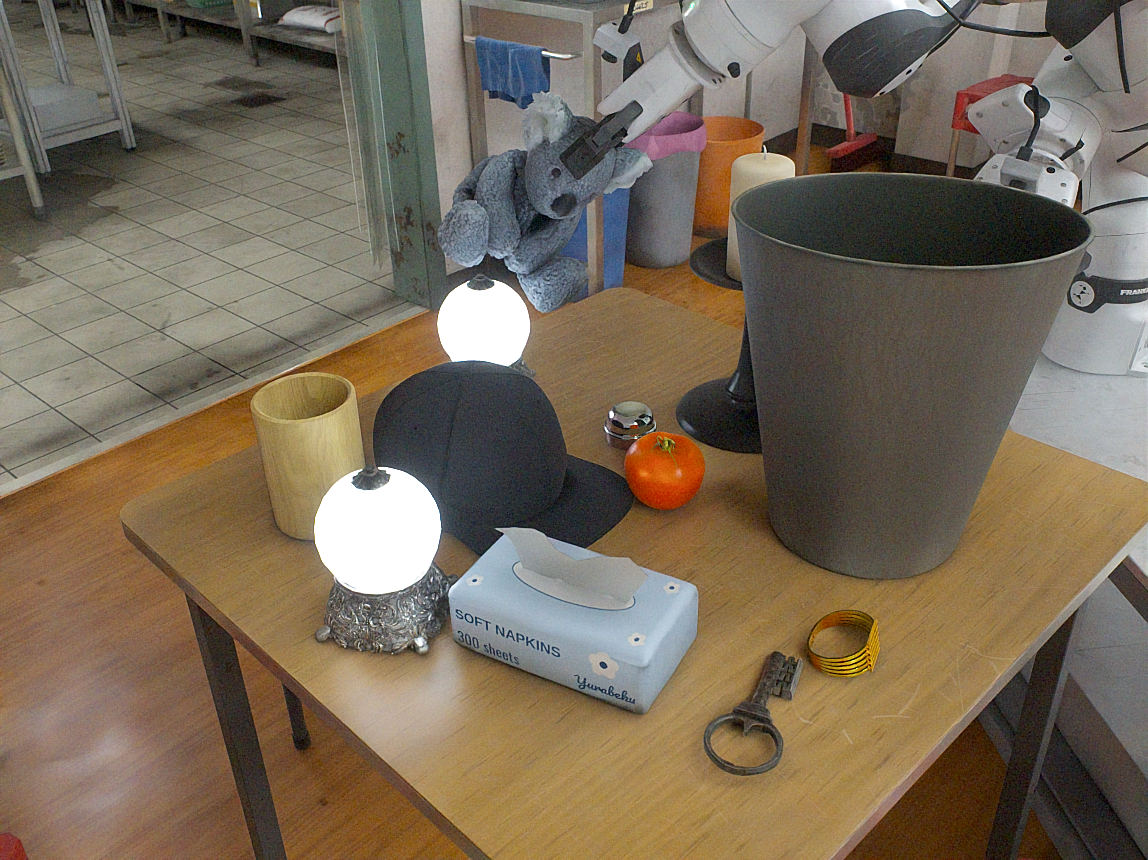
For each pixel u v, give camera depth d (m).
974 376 0.822
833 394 0.853
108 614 2.069
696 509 1.036
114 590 2.129
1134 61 1.042
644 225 3.309
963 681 0.837
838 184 0.945
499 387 1.014
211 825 1.651
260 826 1.280
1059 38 1.065
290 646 0.890
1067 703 1.537
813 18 1.032
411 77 2.827
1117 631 1.593
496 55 2.767
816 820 0.732
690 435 1.147
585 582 0.842
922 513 0.898
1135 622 1.608
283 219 3.843
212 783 1.718
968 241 0.936
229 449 2.557
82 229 3.808
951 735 0.805
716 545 0.988
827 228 0.963
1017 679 1.655
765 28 0.984
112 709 1.860
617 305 1.426
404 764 0.782
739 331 1.352
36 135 4.225
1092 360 1.577
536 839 0.725
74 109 4.375
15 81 4.103
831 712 0.813
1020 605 0.909
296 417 1.030
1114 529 0.992
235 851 1.610
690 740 0.794
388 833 1.628
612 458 1.115
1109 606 1.639
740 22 0.984
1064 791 1.478
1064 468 1.077
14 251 3.649
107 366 2.929
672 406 1.201
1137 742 1.417
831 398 0.856
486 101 3.064
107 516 2.341
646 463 1.001
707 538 0.997
